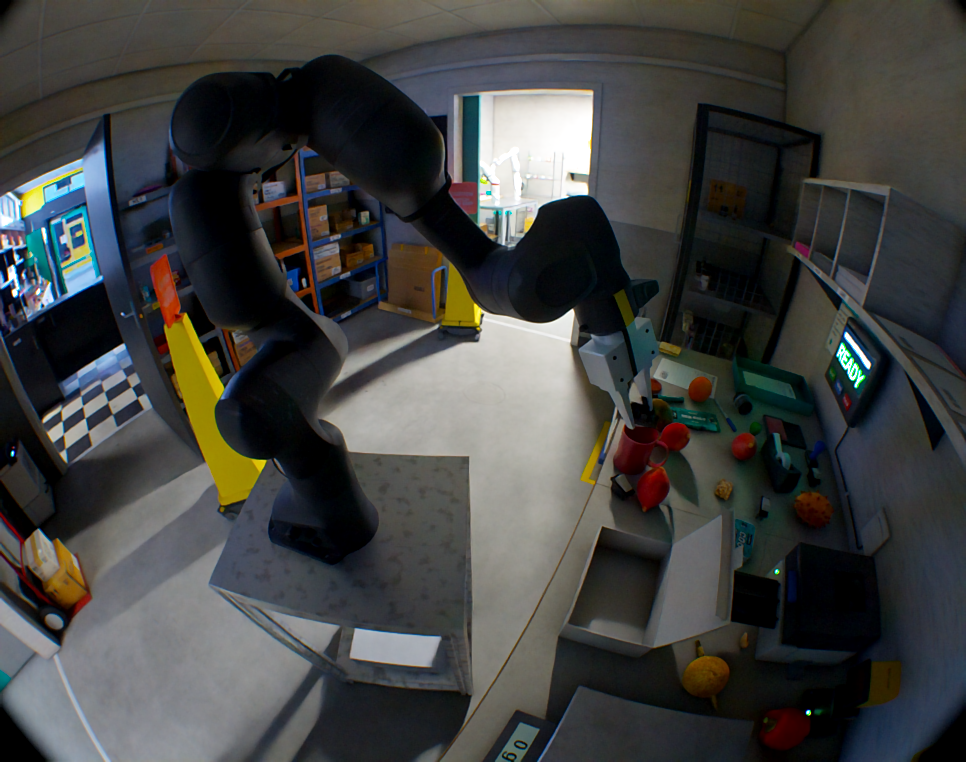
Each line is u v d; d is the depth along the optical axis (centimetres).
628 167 224.4
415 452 203.5
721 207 164.0
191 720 57.7
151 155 161.4
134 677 60.6
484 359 290.9
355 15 159.2
